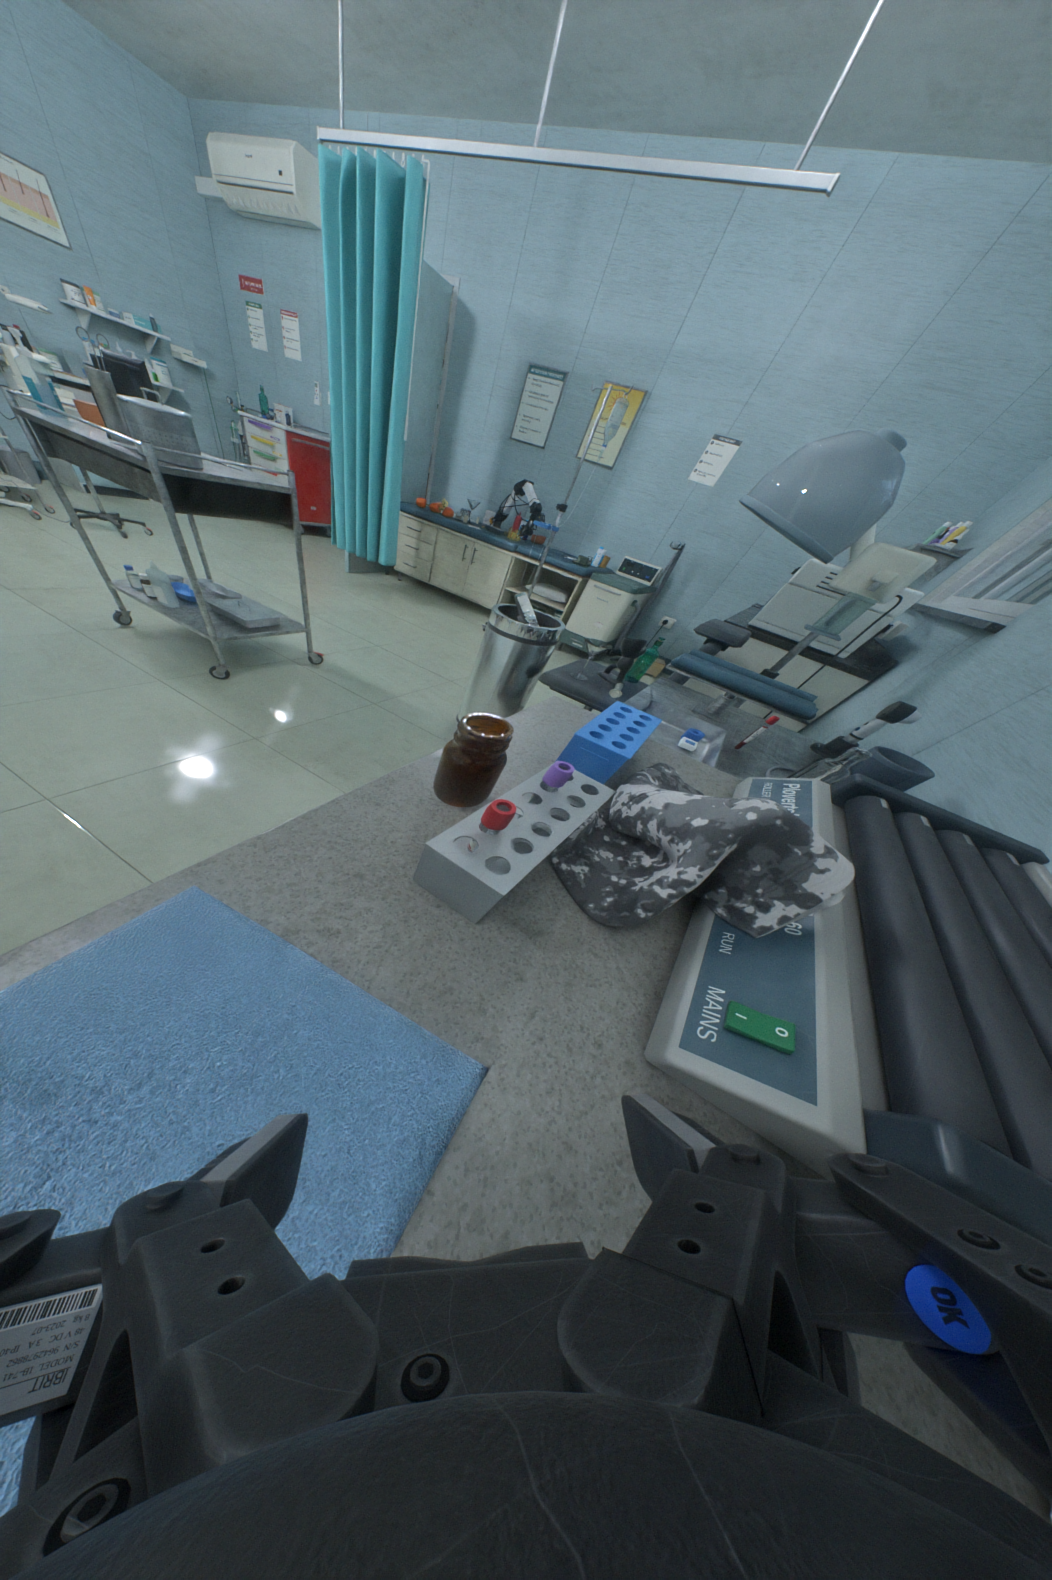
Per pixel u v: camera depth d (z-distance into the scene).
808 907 0.212
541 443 2.797
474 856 0.196
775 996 0.190
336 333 1.991
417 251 1.718
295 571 3.040
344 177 1.597
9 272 2.560
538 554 2.769
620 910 0.236
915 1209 0.053
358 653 2.193
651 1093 0.181
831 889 0.206
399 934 0.210
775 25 1.329
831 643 1.361
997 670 0.816
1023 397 1.782
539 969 0.214
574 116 1.867
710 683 0.834
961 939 0.222
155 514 3.284
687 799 0.255
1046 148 1.424
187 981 0.169
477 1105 0.161
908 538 2.221
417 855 0.253
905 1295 0.053
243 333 3.369
